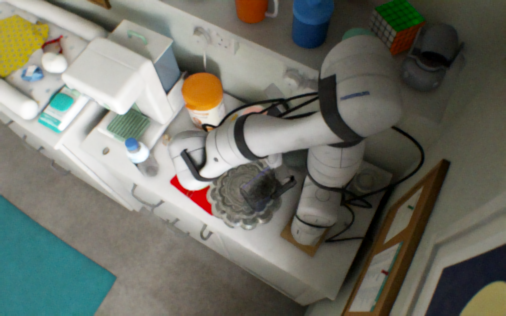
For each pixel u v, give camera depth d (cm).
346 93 39.3
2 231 196.0
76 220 199.4
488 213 37.1
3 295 180.3
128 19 129.3
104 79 96.3
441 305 38.5
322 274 103.1
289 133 45.6
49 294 181.2
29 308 177.7
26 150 219.3
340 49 42.0
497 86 61.2
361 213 110.5
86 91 96.6
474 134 62.7
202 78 113.7
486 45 64.3
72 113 121.9
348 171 58.3
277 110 67.7
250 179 106.9
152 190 115.4
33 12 142.0
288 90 111.8
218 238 134.4
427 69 60.3
